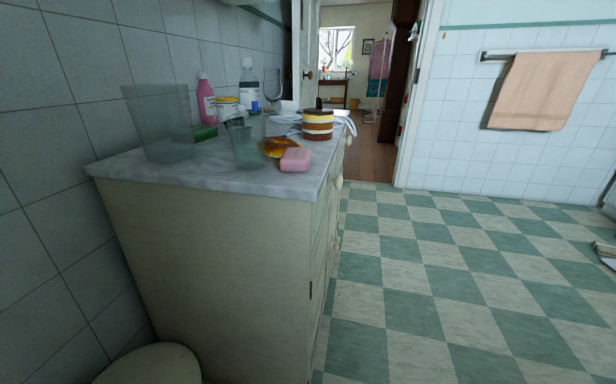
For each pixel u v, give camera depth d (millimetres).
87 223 536
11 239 418
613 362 909
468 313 1095
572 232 1634
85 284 546
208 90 724
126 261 642
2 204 403
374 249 1490
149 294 660
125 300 652
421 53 1795
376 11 5871
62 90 466
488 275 1296
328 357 930
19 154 416
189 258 554
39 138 440
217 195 455
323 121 636
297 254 469
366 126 4760
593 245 1496
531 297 1170
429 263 1379
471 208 1924
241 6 1049
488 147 1947
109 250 593
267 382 706
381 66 4882
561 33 1570
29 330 456
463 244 1528
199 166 488
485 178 2051
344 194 2153
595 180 1865
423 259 1409
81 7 482
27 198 433
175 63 733
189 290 607
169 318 688
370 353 942
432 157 2083
